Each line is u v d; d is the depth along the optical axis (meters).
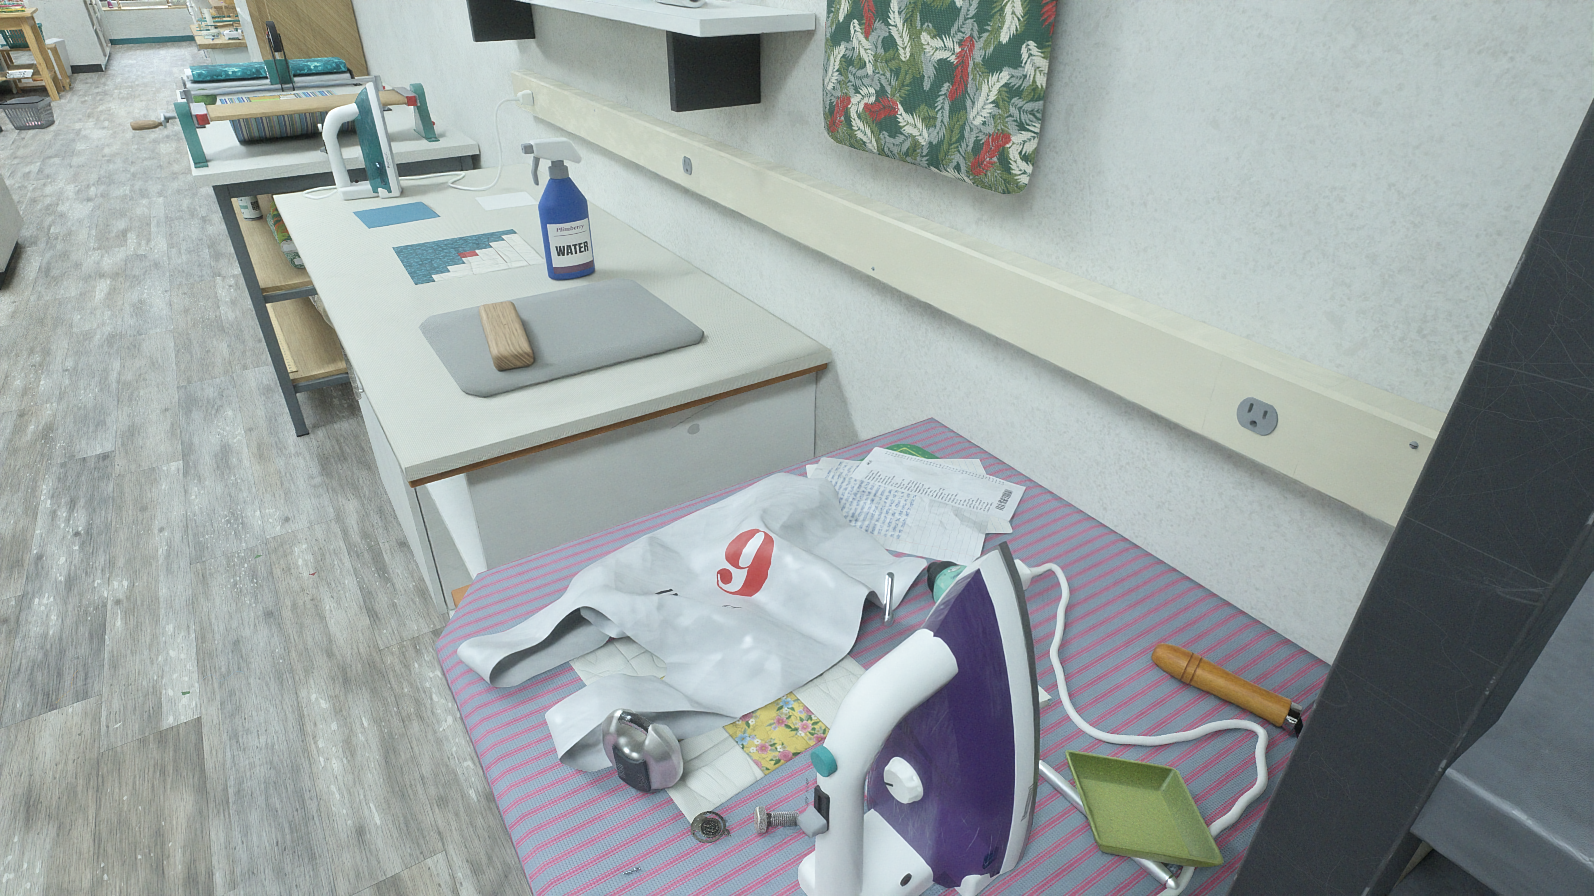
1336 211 0.650
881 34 0.938
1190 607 0.813
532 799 0.633
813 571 0.787
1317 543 0.736
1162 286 0.794
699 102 1.221
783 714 0.701
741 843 0.603
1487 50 0.548
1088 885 0.577
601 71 1.742
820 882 0.532
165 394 3.087
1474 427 0.212
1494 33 0.543
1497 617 0.219
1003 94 0.824
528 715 0.701
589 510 1.234
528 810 0.625
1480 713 0.231
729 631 0.740
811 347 1.303
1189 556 0.853
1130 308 0.795
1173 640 0.776
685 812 0.623
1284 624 0.785
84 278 4.103
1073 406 0.926
